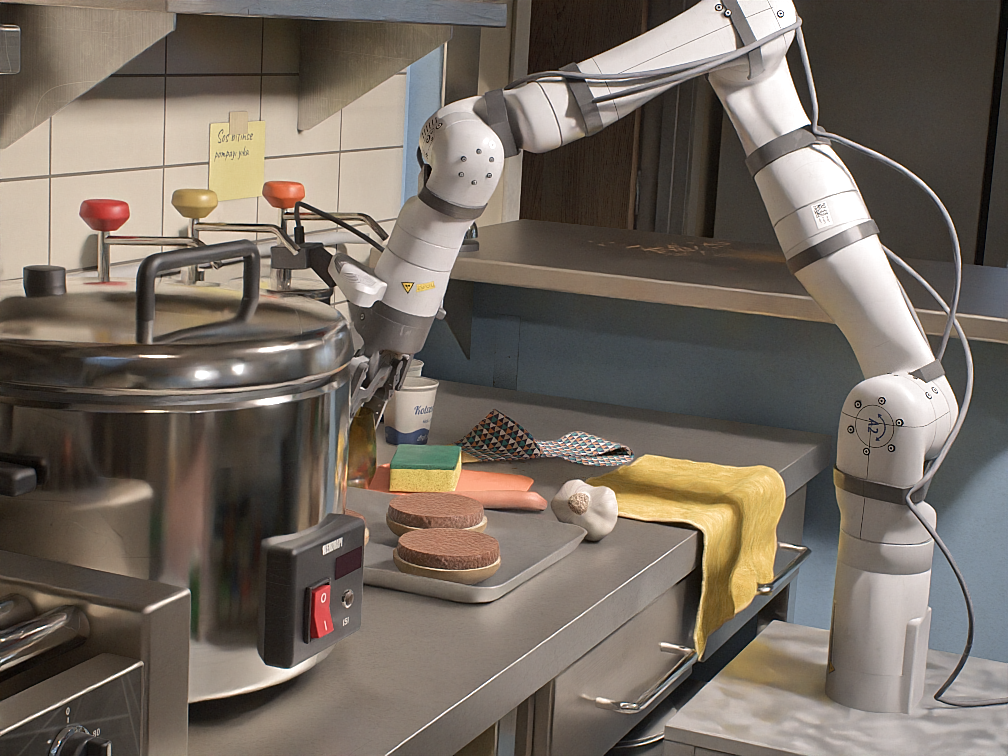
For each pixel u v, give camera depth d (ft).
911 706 6.000
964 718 5.990
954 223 11.985
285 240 6.097
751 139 6.195
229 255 4.522
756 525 6.865
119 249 6.562
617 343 8.252
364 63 7.407
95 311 4.295
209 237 7.083
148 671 3.624
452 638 5.013
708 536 6.228
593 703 5.561
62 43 5.690
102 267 5.784
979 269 8.358
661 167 12.311
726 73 6.178
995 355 7.586
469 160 5.892
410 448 6.690
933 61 11.883
